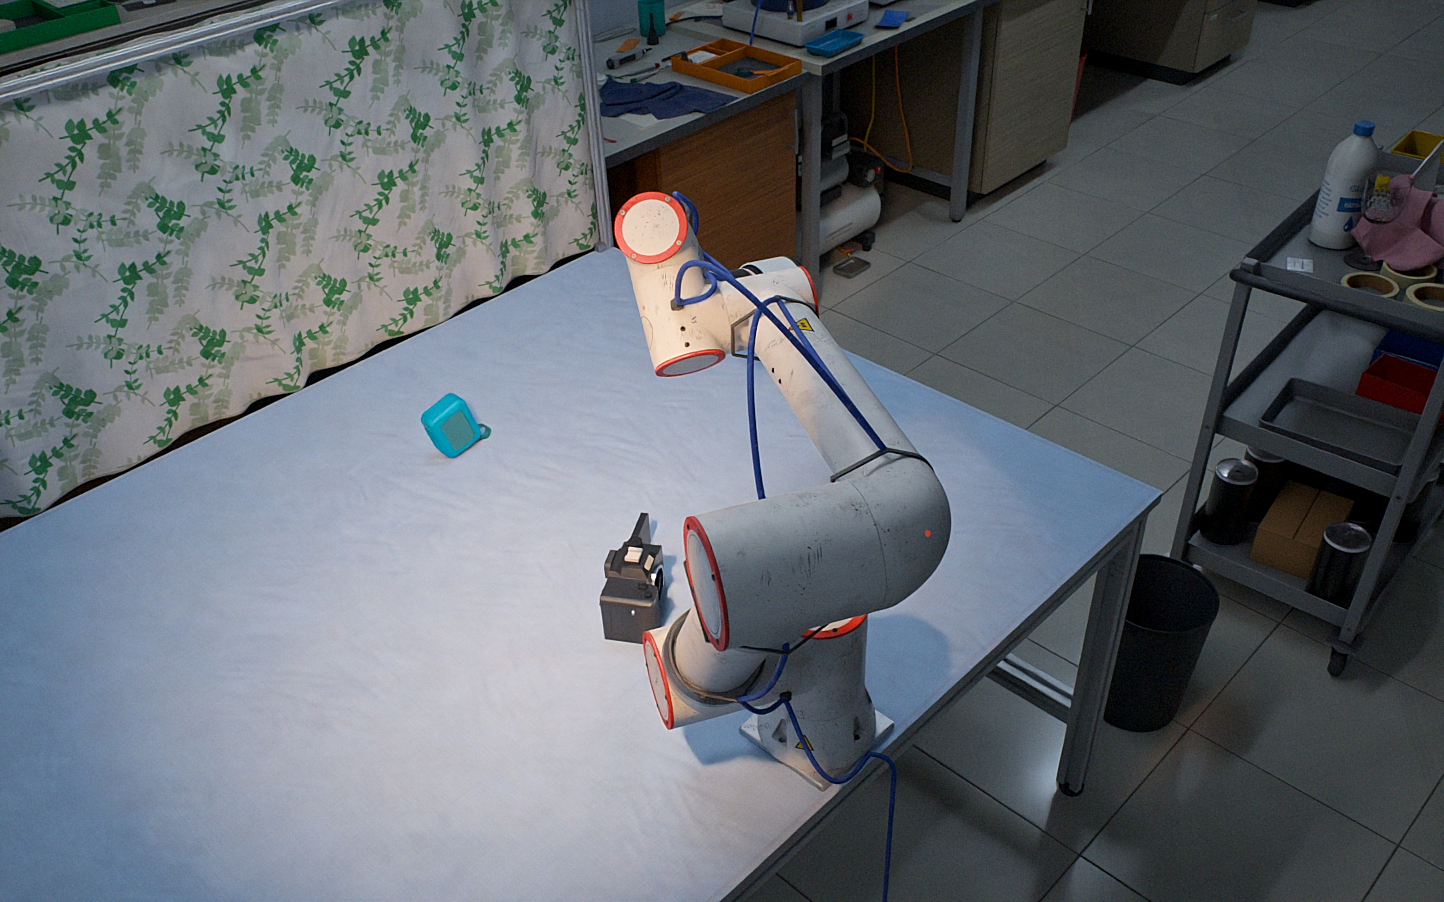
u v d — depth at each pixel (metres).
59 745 1.609
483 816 1.489
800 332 1.231
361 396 2.239
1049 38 4.146
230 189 2.022
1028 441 2.040
